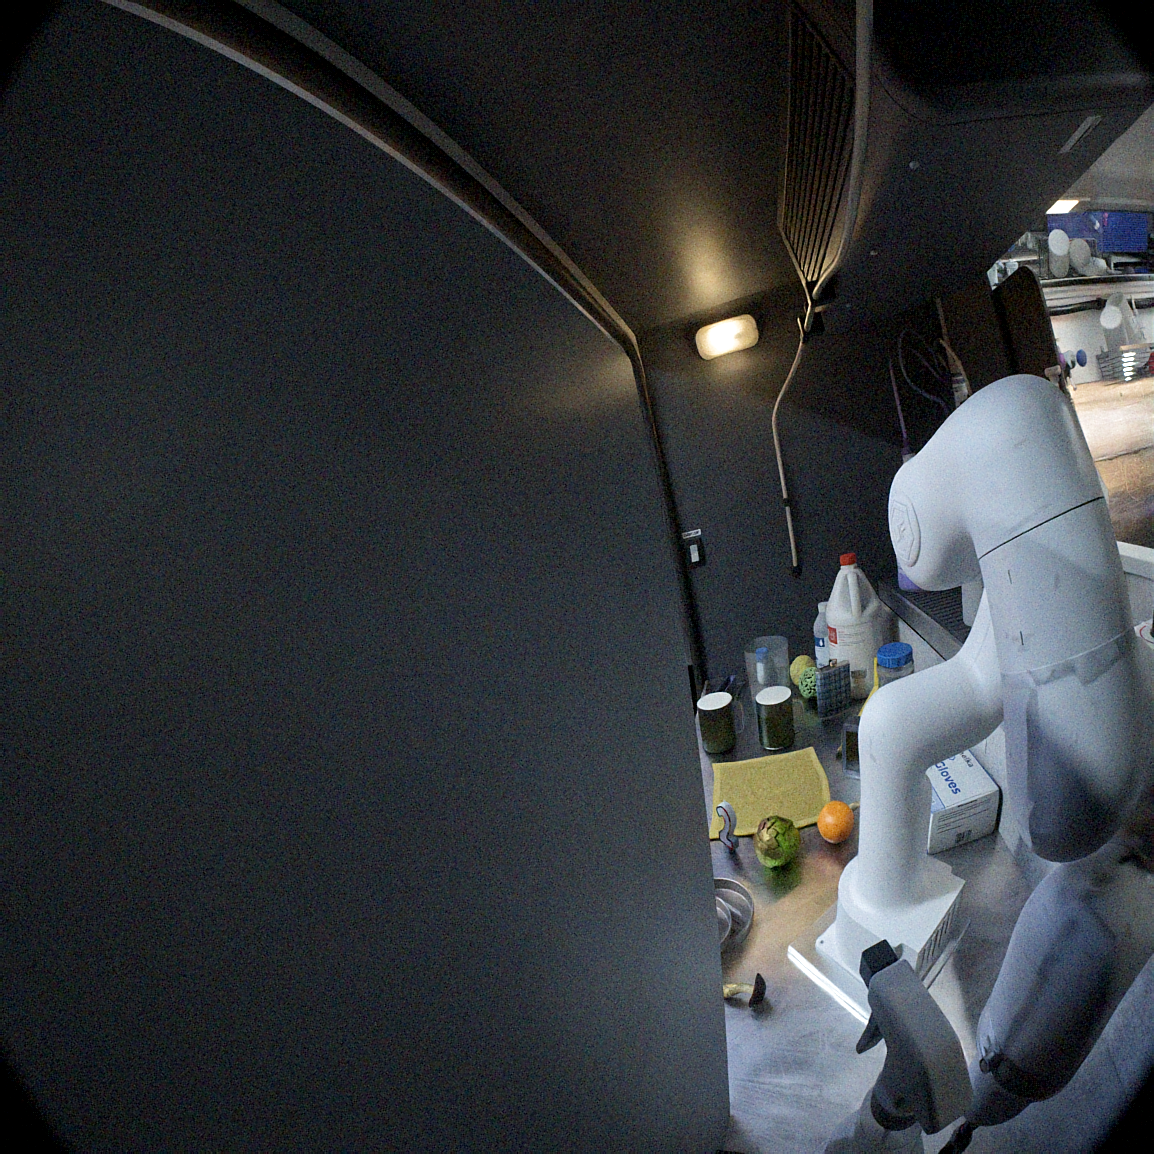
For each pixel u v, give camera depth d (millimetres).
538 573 90
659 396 1247
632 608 145
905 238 380
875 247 410
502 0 254
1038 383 111
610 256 797
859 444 1052
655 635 167
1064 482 101
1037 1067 60
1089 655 89
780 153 520
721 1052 212
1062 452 101
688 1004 149
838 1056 249
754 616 1287
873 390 1000
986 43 126
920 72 169
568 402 120
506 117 411
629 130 473
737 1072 281
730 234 772
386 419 56
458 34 280
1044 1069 57
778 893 491
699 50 342
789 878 508
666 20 301
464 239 80
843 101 275
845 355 1010
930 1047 88
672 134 488
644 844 124
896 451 1010
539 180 543
